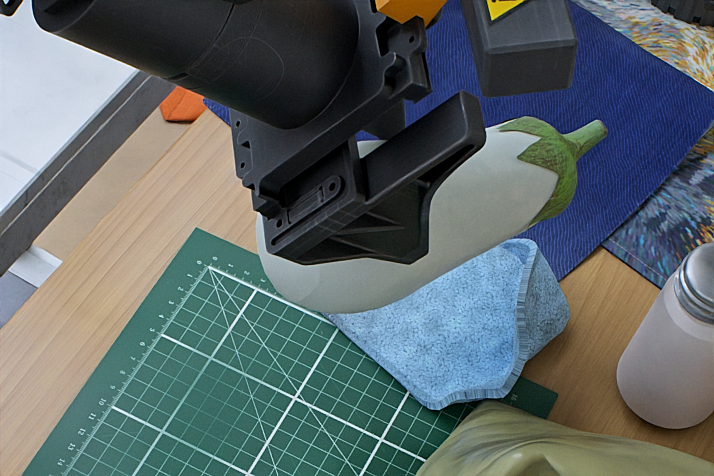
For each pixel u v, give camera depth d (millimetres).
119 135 861
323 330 742
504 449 622
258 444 710
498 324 728
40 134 807
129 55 456
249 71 471
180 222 774
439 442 713
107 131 845
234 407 719
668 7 857
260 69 472
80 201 1892
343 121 489
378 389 726
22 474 698
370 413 720
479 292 733
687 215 787
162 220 774
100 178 1911
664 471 599
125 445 707
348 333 736
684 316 654
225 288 752
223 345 735
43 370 728
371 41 484
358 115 487
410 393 726
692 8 846
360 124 492
